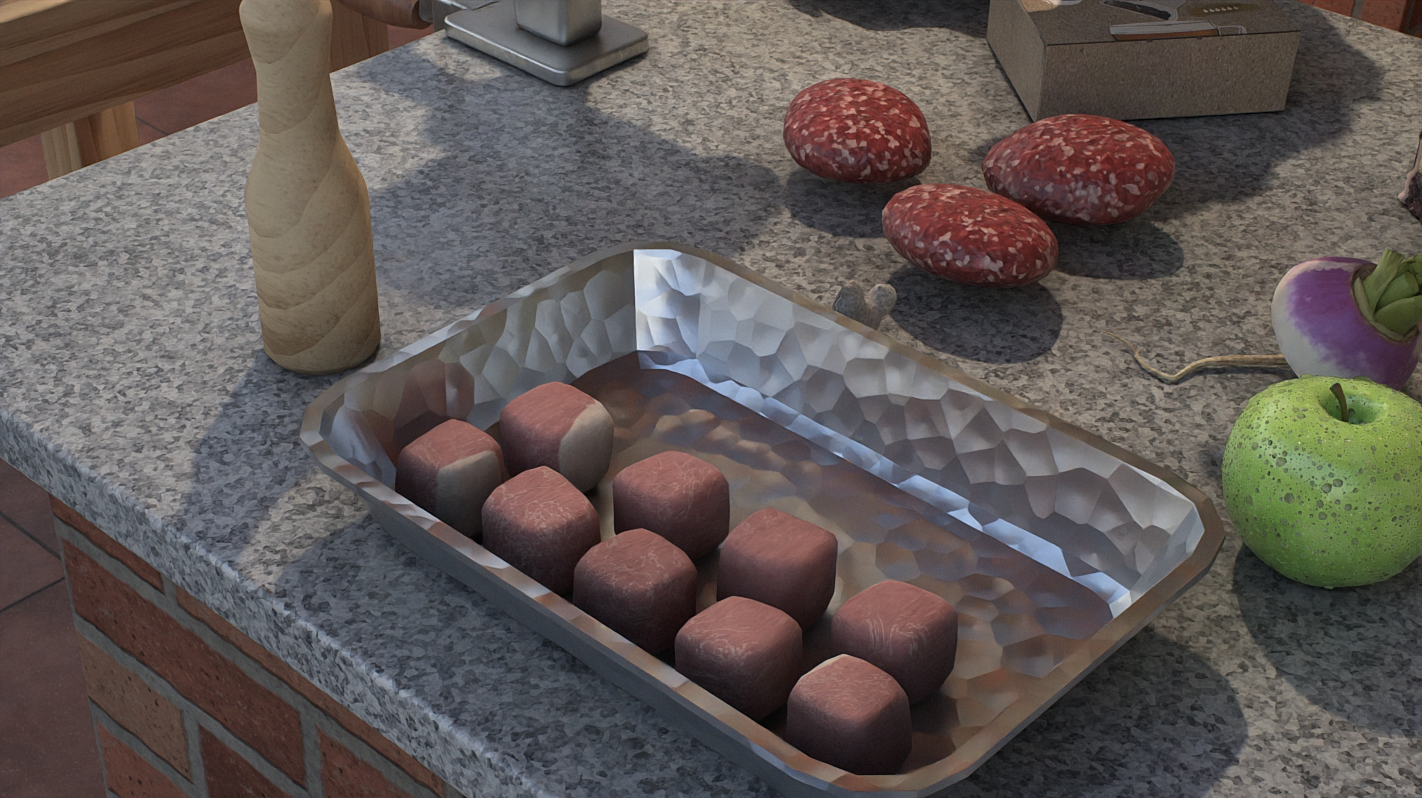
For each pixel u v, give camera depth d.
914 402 0.822
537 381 0.863
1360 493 0.738
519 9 1.139
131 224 0.988
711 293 0.882
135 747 1.105
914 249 0.924
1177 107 1.089
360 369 0.891
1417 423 0.752
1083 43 1.061
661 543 0.738
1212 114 1.094
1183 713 0.724
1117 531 0.771
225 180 1.025
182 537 0.797
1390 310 0.845
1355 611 0.770
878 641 0.700
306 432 0.775
